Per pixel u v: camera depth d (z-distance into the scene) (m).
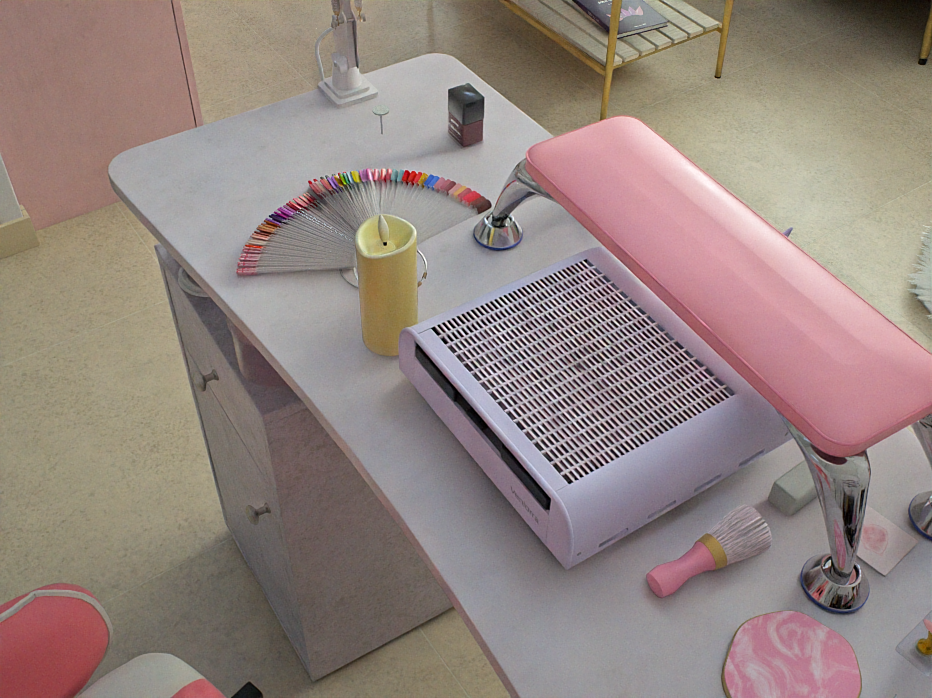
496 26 2.967
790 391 0.809
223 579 1.730
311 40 2.902
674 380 0.886
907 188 2.477
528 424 0.851
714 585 0.850
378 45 2.888
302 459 1.239
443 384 0.900
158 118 2.332
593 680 0.792
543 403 0.888
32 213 2.298
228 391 1.288
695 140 2.600
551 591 0.844
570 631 0.820
